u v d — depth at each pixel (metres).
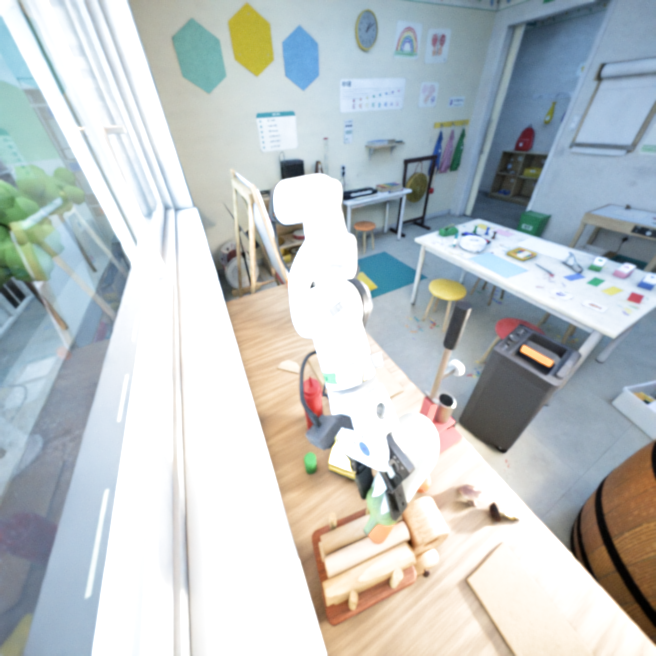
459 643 0.443
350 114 2.793
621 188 2.497
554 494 1.196
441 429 0.648
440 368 0.519
